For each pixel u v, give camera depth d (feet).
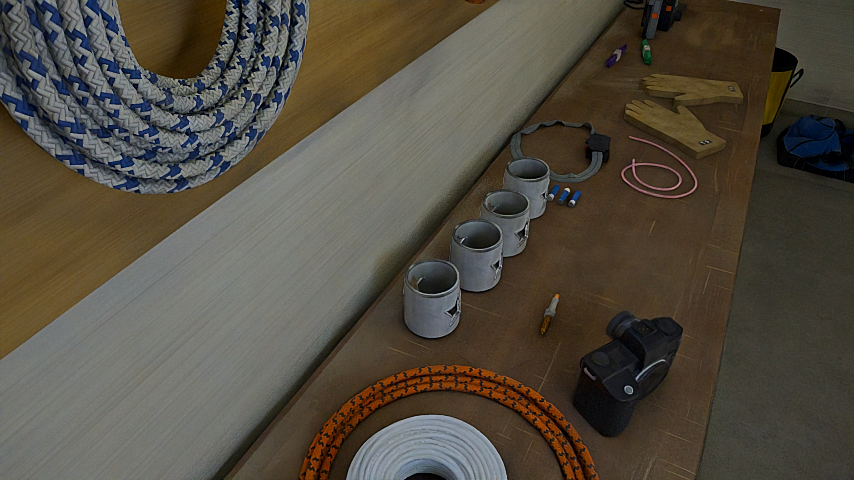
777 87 8.301
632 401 2.134
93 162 1.016
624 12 6.151
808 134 8.168
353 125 2.318
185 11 1.382
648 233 3.237
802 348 5.691
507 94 3.873
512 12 3.493
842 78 8.883
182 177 1.166
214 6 1.454
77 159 0.982
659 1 5.304
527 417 2.303
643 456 2.191
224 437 2.181
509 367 2.526
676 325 2.298
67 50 0.873
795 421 5.050
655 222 3.314
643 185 3.605
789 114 9.540
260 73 1.249
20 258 1.203
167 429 1.879
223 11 1.484
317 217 2.292
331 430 2.220
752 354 5.643
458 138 3.343
